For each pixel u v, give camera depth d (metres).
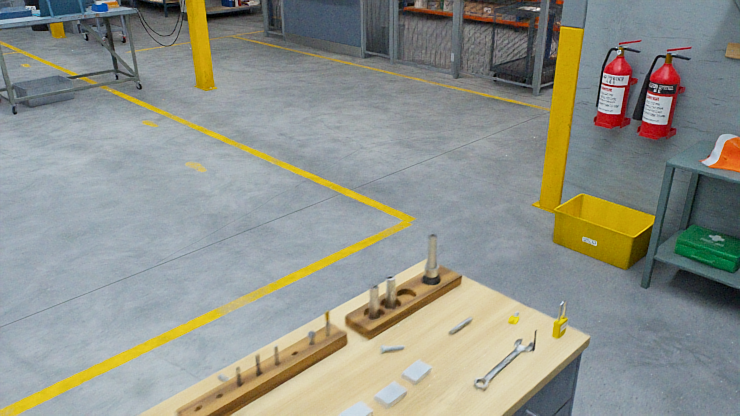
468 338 1.537
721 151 3.019
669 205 3.558
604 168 3.778
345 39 8.591
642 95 3.363
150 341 2.941
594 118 3.597
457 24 7.150
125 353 2.862
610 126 3.488
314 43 9.089
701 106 3.269
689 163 3.001
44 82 6.783
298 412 1.315
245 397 1.323
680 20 3.213
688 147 3.381
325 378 1.409
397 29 7.869
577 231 3.630
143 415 1.310
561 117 3.881
